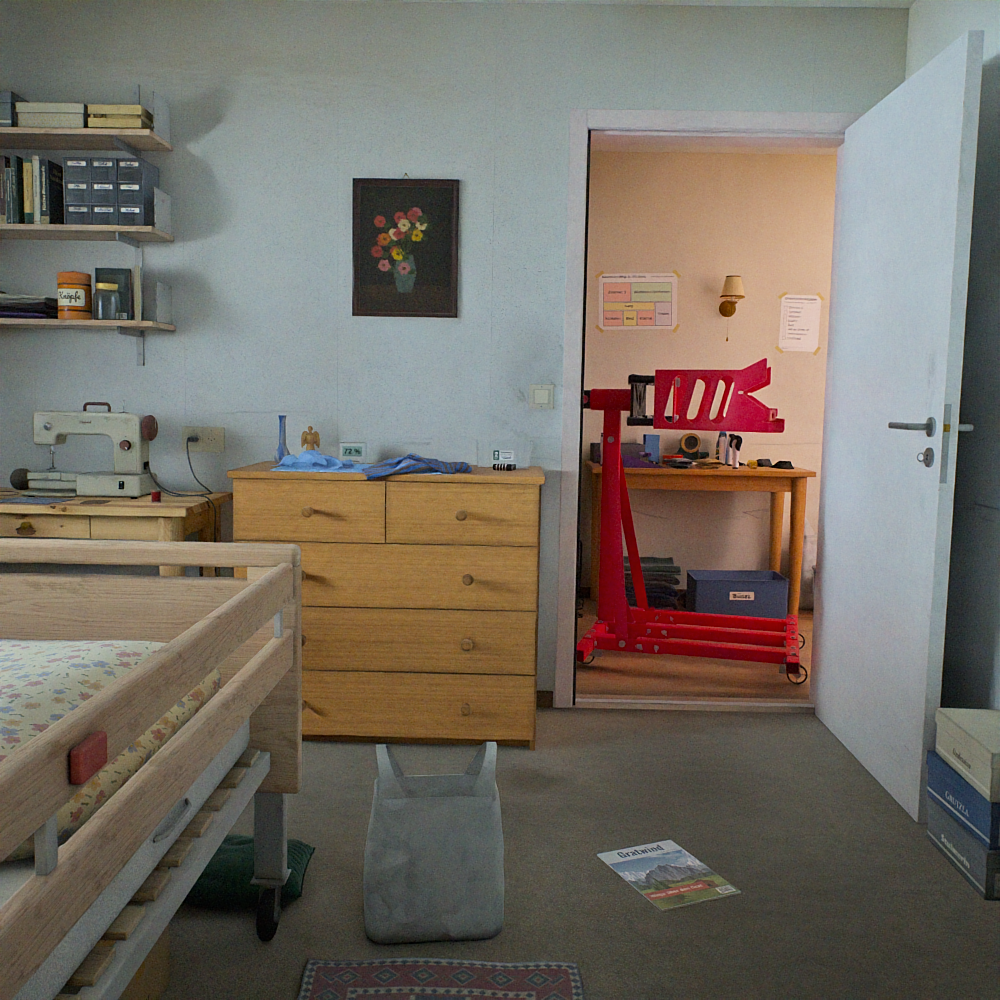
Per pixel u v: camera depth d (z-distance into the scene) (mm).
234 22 3304
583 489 5409
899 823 2598
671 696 3674
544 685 3516
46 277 3401
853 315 3150
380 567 3008
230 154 3348
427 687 3044
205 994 1805
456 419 3426
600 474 4903
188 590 1930
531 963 1901
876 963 1946
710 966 1925
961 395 2822
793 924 2085
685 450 5276
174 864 1474
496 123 3323
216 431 3435
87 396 3440
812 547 5211
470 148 3333
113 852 1064
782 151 5162
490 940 2002
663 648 3963
